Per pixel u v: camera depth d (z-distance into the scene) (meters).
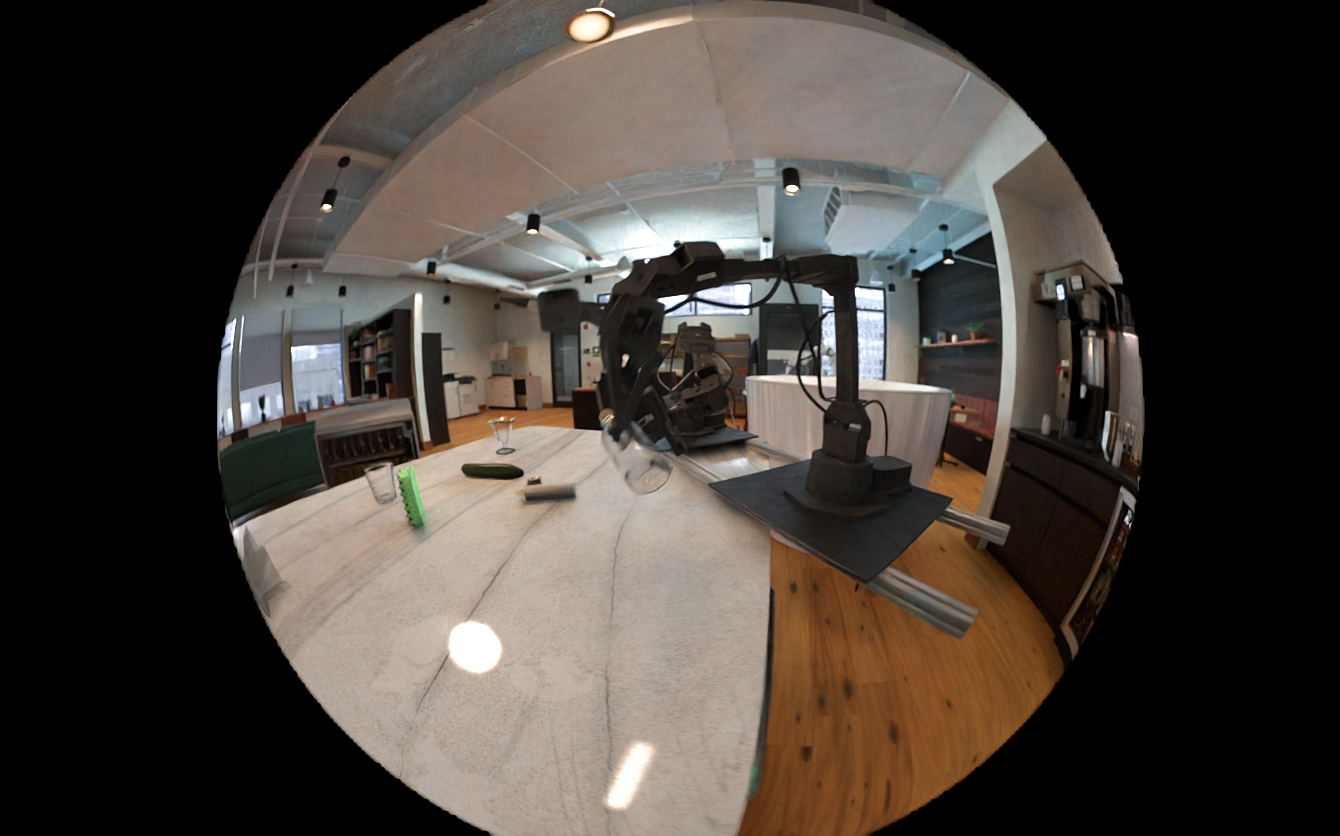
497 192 1.988
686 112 1.311
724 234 4.737
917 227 3.271
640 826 0.069
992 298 2.622
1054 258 0.791
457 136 1.112
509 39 0.653
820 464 0.508
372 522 0.402
